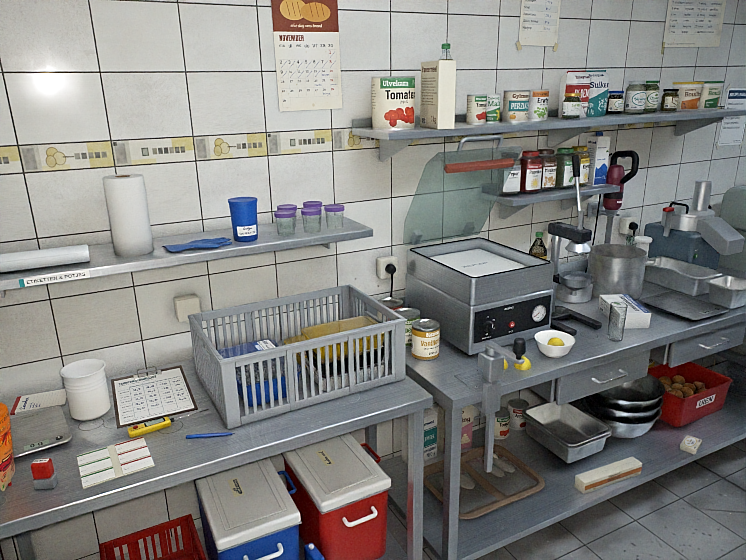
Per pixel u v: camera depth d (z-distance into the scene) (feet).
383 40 7.103
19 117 5.624
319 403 6.001
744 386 11.192
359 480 6.705
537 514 7.620
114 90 5.927
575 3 8.271
